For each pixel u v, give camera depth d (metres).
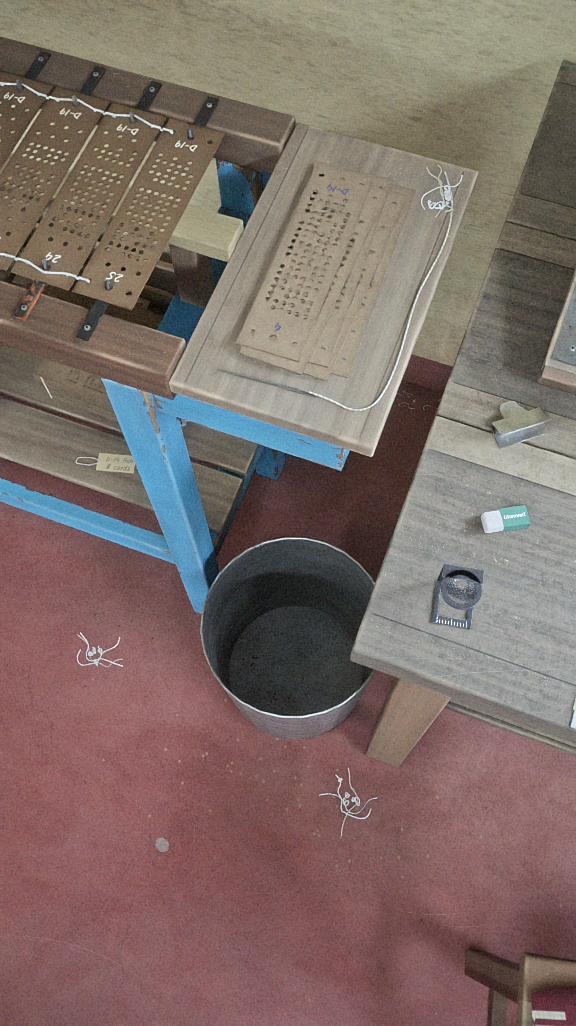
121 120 0.932
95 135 0.924
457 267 1.434
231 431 0.893
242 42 1.194
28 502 1.404
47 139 0.923
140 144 0.919
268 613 1.601
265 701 1.541
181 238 0.877
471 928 1.403
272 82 1.236
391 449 1.729
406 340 0.838
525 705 0.742
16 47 0.981
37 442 1.438
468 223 1.339
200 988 1.377
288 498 1.693
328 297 0.851
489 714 1.323
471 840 1.453
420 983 1.375
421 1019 1.356
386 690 1.549
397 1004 1.364
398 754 1.377
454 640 0.765
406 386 1.783
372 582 1.311
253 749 1.515
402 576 0.788
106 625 1.603
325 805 1.478
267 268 0.872
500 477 0.823
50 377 1.410
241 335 0.834
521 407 0.844
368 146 0.930
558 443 0.836
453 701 1.331
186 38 1.223
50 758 1.515
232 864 1.445
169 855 1.452
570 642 0.762
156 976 1.385
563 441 0.836
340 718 1.437
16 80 0.942
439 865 1.439
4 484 1.415
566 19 1.005
